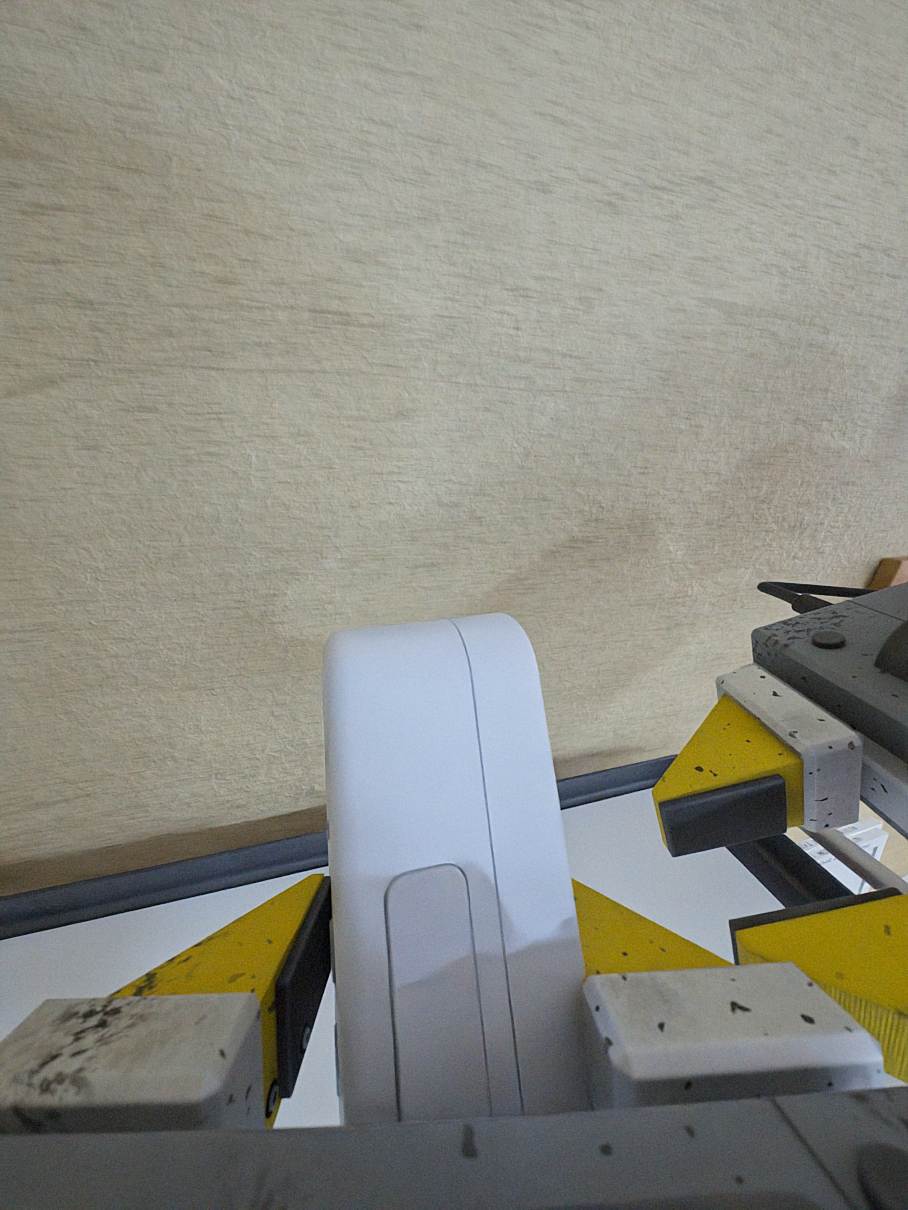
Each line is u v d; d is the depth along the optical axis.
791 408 0.324
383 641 0.059
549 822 0.056
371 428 0.244
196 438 0.222
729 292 0.270
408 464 0.259
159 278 0.191
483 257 0.224
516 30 0.188
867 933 0.052
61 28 0.152
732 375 0.297
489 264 0.226
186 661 0.272
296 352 0.218
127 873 0.275
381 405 0.241
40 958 0.248
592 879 0.309
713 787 0.079
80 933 0.262
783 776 0.078
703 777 0.082
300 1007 0.059
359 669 0.055
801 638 0.096
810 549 0.402
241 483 0.237
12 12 0.147
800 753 0.076
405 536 0.279
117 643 0.255
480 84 0.193
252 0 0.163
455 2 0.179
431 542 0.286
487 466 0.274
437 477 0.268
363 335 0.223
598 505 0.311
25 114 0.159
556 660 0.367
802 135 0.242
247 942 0.061
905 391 0.351
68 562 0.229
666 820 0.081
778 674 0.101
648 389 0.283
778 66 0.223
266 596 0.269
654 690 0.425
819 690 0.088
